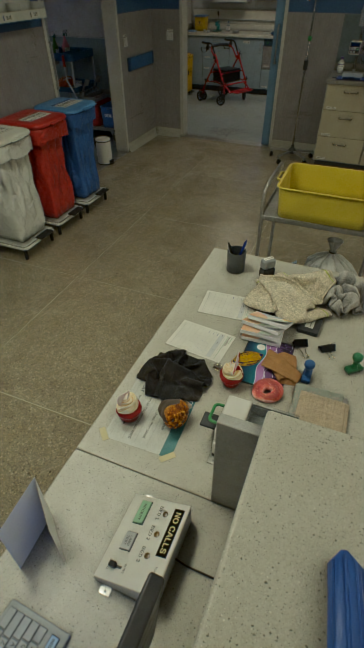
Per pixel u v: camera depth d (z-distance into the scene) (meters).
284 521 0.647
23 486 1.856
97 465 1.119
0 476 1.894
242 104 7.053
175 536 0.908
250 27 7.446
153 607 0.501
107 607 0.869
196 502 1.039
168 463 1.122
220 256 1.928
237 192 4.282
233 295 1.694
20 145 2.911
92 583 0.904
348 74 4.381
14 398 2.238
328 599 0.545
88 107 3.479
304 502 0.670
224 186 4.402
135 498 1.020
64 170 3.521
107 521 1.005
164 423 1.220
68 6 5.252
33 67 3.479
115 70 4.664
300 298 1.577
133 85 4.974
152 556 0.887
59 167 3.438
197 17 7.403
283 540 0.626
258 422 1.131
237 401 1.133
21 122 3.085
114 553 0.919
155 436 1.186
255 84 7.465
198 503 1.037
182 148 5.341
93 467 1.114
